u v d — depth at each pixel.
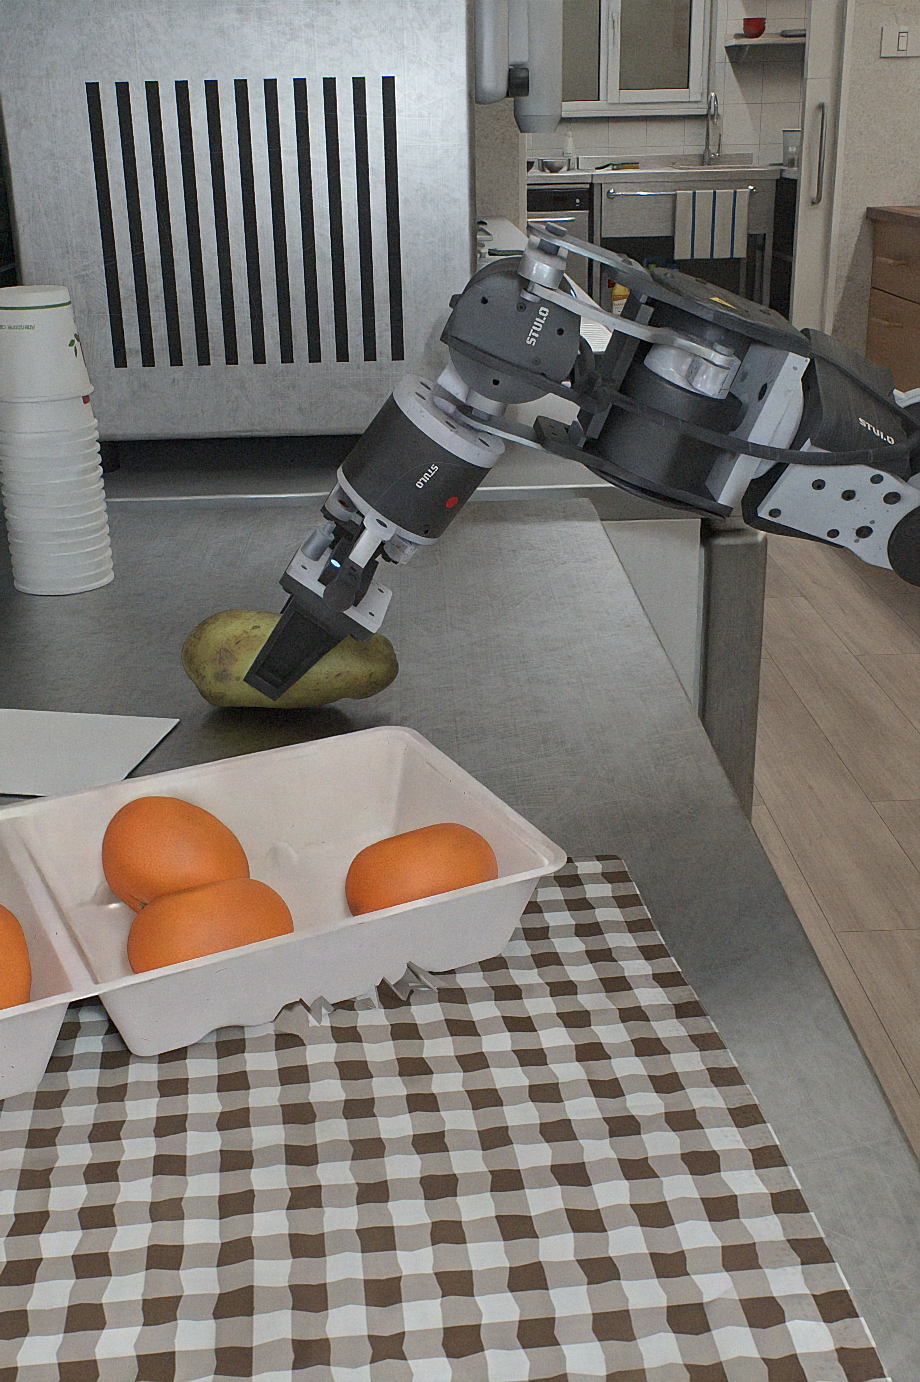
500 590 0.898
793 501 0.653
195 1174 0.404
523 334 0.622
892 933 2.231
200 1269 0.371
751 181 7.185
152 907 0.460
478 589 0.901
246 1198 0.394
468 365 0.630
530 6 1.220
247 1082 0.442
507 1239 0.379
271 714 0.718
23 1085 0.436
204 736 0.695
